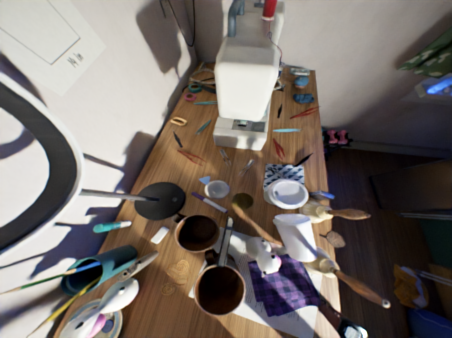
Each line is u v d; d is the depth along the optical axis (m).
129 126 0.378
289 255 0.313
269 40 0.240
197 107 0.554
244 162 0.448
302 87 0.603
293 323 0.287
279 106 0.560
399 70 0.640
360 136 1.161
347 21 0.505
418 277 0.915
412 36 0.522
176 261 0.331
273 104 0.565
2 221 0.196
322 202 0.395
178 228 0.273
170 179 0.421
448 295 0.839
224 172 0.433
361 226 1.047
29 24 0.183
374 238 1.013
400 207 0.964
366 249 0.982
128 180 0.414
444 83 0.680
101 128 0.305
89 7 0.243
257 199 0.397
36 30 0.190
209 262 0.249
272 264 0.225
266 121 0.416
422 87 0.672
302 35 0.560
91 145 0.292
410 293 0.830
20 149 0.199
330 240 0.306
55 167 0.158
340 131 1.029
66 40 0.221
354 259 0.956
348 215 0.255
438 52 0.548
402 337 0.794
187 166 0.440
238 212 0.381
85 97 0.264
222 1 0.495
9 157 0.191
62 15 0.212
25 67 0.186
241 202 0.393
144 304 0.297
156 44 0.415
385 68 0.639
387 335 0.797
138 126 0.410
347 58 0.619
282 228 0.306
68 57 0.227
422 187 0.865
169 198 0.377
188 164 0.444
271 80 0.217
